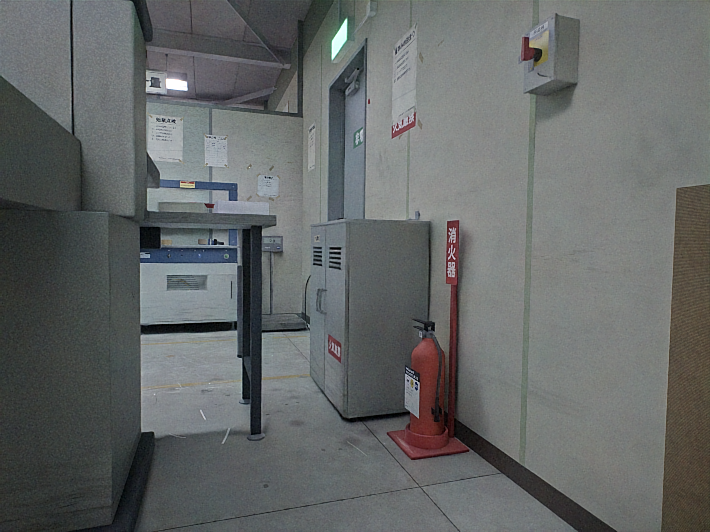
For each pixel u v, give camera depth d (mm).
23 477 1073
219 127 4447
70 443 1100
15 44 1227
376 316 1982
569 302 1278
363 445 1769
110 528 1124
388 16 2523
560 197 1309
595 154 1192
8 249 1042
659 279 1025
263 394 2354
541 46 1259
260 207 1758
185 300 3888
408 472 1563
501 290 1570
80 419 1104
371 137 2783
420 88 2153
